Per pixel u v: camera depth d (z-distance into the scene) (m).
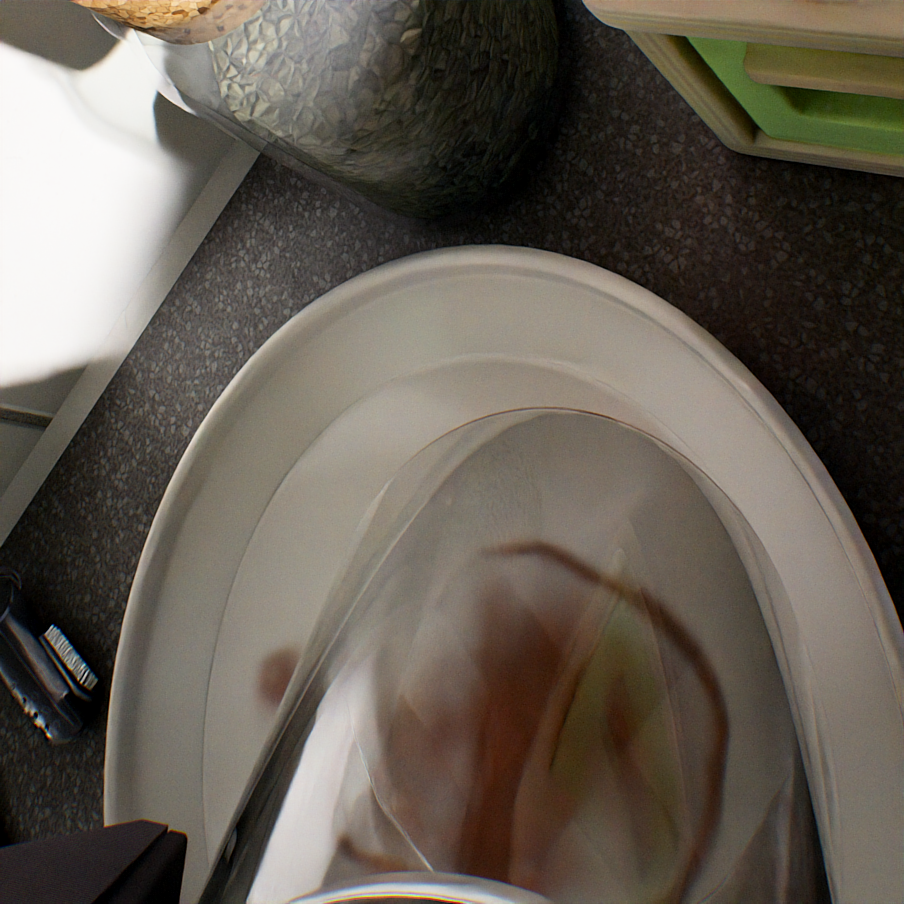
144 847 0.097
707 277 0.278
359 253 0.338
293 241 0.353
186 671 0.322
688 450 0.264
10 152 0.319
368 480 0.309
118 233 0.359
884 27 0.177
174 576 0.327
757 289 0.271
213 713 0.318
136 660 0.321
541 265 0.279
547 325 0.287
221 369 0.356
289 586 0.314
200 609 0.325
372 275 0.306
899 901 0.214
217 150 0.367
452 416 0.300
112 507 0.366
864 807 0.224
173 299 0.375
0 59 0.303
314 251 0.347
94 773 0.343
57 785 0.349
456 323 0.302
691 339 0.254
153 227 0.367
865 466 0.248
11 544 0.387
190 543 0.328
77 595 0.365
